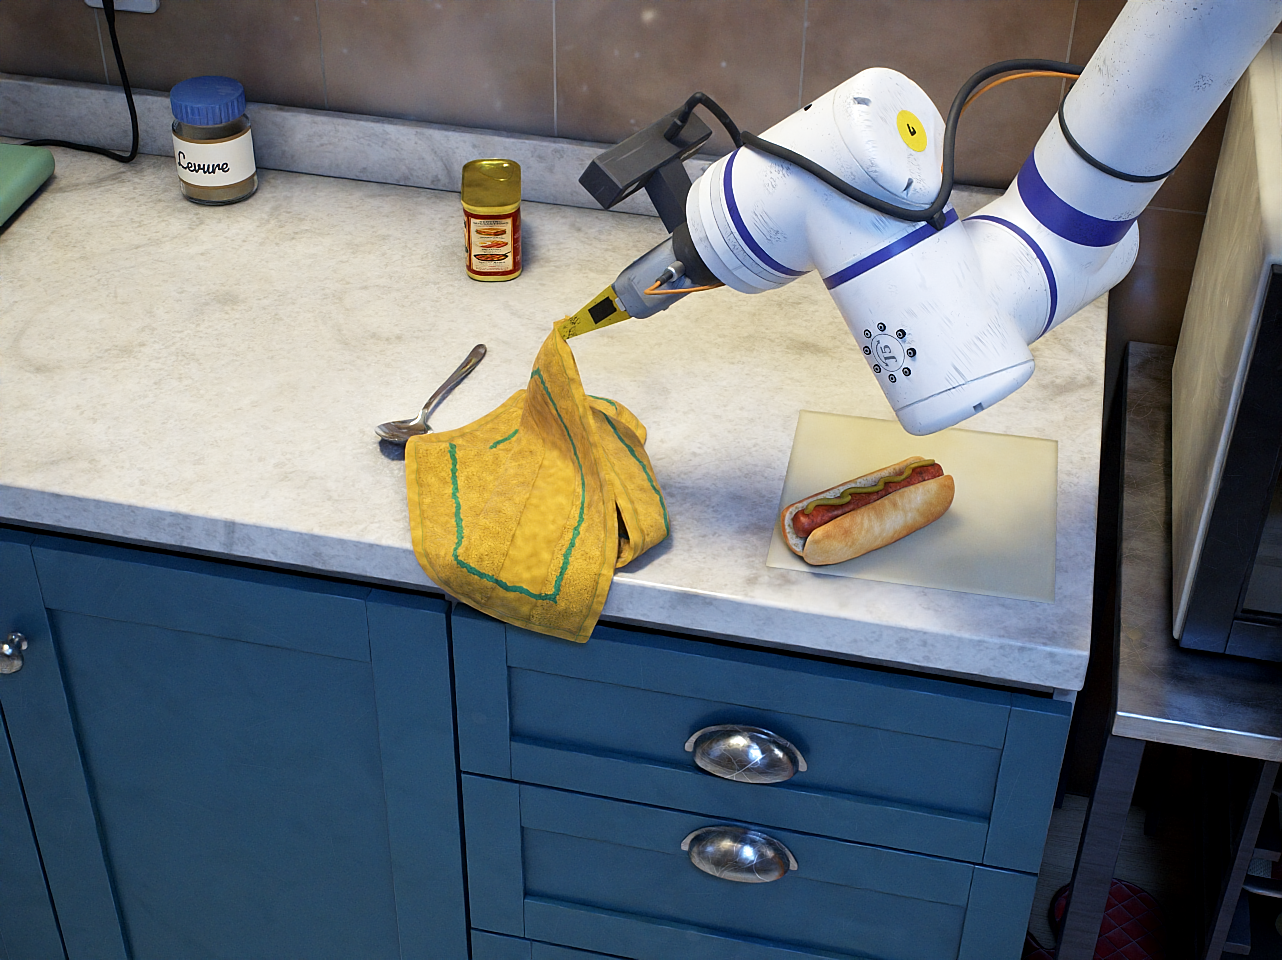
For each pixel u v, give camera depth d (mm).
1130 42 1153
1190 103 1157
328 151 1943
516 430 1577
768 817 1574
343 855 1744
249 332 1708
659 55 1816
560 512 1463
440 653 1547
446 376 1654
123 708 1692
